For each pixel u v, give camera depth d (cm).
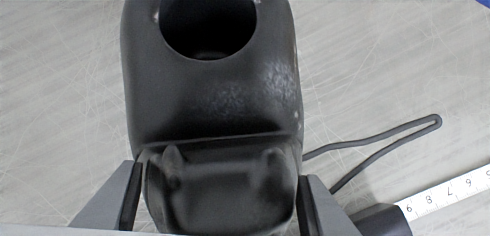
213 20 24.7
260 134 21.8
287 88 21.9
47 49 40.5
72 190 40.1
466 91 41.2
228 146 20.8
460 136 41.1
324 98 40.9
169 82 21.3
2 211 39.9
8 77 40.4
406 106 41.1
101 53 40.6
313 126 40.8
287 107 21.9
